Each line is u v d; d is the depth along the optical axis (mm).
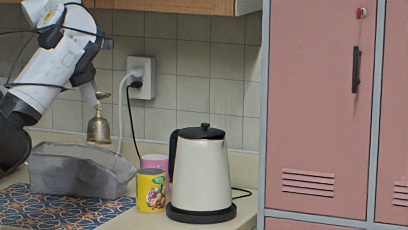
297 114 2744
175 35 3123
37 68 2339
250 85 3092
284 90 2737
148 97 3162
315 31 2671
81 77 2645
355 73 2624
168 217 2870
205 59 3114
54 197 3017
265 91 2754
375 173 2721
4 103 2335
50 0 2544
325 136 2736
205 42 3100
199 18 3086
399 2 2587
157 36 3141
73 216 2857
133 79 3165
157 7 2803
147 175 2881
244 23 3049
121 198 3028
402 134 2673
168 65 3155
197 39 3105
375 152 2706
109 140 2707
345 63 2669
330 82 2694
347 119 2706
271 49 2719
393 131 2678
